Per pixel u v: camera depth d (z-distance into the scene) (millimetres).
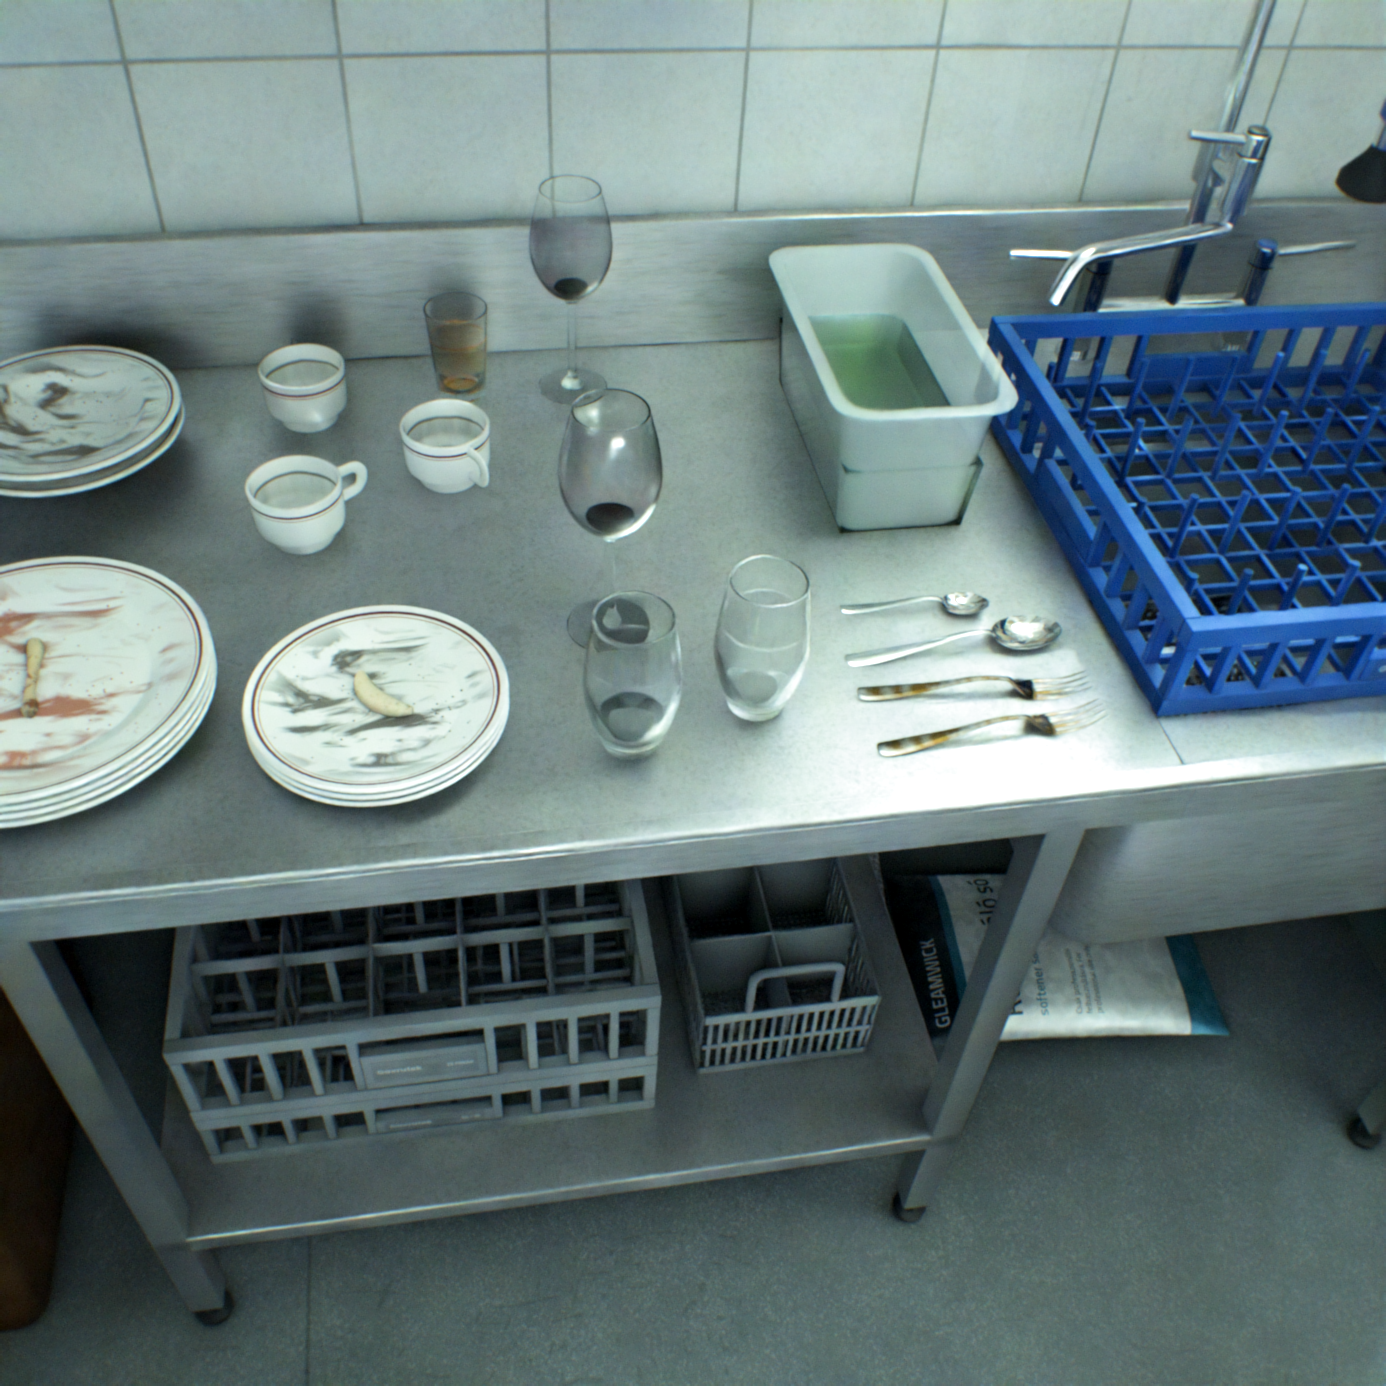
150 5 1215
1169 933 1383
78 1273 1623
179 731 1037
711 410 1445
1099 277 1478
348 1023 1349
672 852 1032
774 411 1449
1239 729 1139
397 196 1382
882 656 1176
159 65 1252
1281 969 2024
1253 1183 1778
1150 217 1523
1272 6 1295
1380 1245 1723
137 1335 1576
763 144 1408
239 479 1321
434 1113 1492
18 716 1038
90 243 1343
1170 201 1528
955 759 1099
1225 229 1395
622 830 1019
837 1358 1598
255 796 1037
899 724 1124
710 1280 1657
